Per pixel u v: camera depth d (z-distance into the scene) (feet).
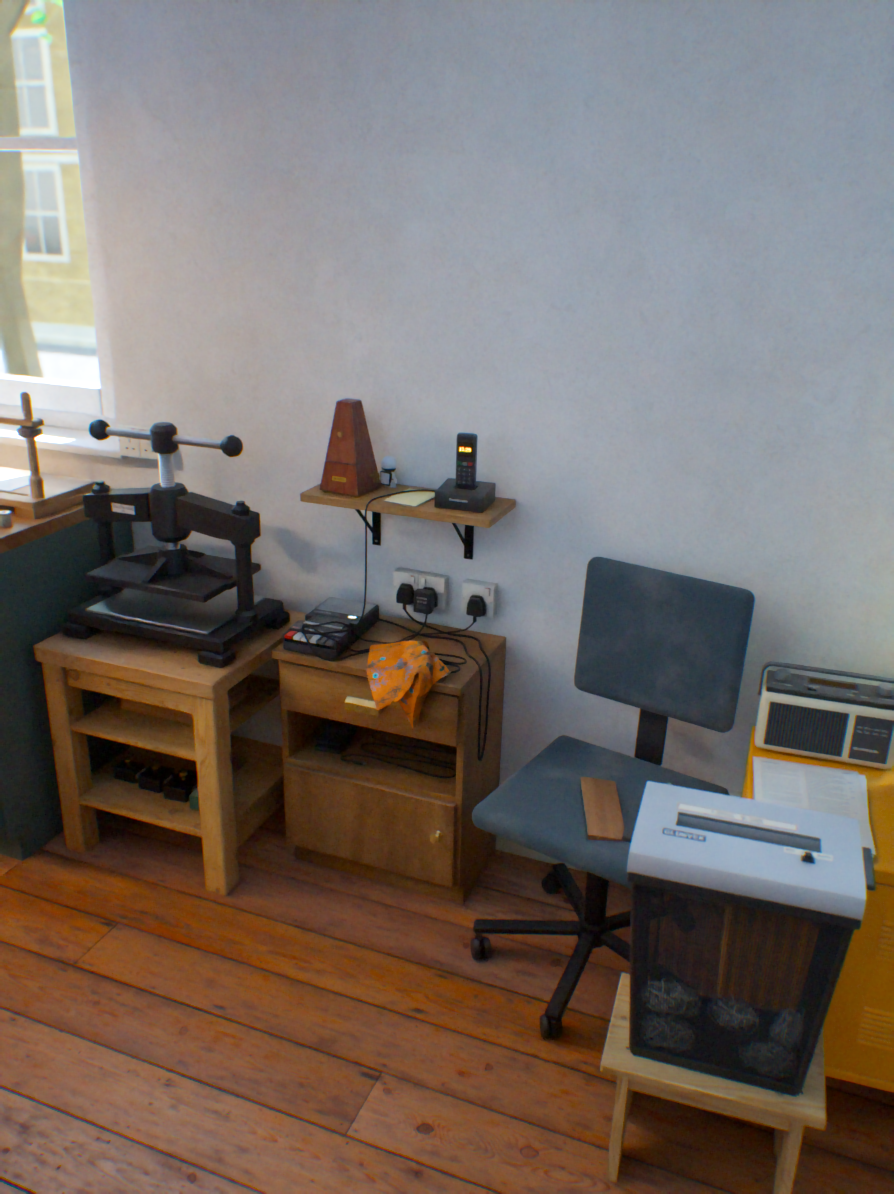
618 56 6.867
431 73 7.355
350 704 8.029
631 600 7.672
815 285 6.884
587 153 7.143
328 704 8.212
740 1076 5.774
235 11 7.738
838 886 5.124
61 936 8.149
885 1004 6.205
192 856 9.173
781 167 6.726
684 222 7.057
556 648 8.519
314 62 7.643
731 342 7.204
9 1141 6.384
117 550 9.580
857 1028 6.322
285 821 8.893
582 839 6.929
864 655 7.586
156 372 9.087
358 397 8.429
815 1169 6.343
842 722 6.881
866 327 6.853
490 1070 7.001
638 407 7.599
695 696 7.547
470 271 7.730
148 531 9.721
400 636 8.511
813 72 6.482
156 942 8.111
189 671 8.087
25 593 8.555
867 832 6.219
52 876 8.855
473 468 7.848
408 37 7.332
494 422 8.060
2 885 8.738
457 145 7.456
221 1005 7.499
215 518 8.209
